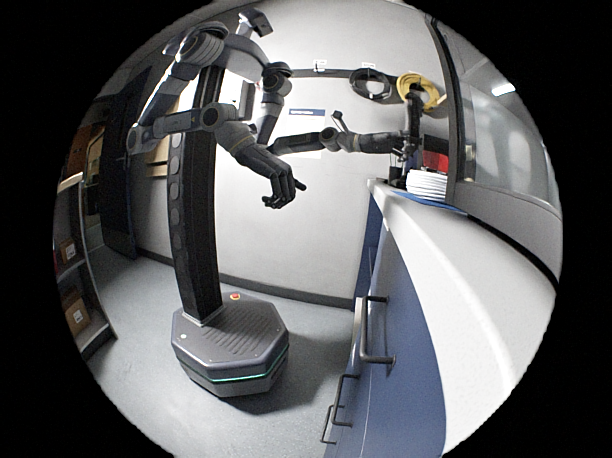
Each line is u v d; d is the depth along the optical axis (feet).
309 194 4.057
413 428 0.267
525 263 0.309
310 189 4.025
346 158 3.710
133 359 2.152
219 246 4.860
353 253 4.201
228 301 3.147
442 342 0.247
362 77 3.109
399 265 0.915
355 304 4.396
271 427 1.832
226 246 4.811
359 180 3.778
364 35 2.694
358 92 3.133
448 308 0.262
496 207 0.462
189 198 2.082
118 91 3.883
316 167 3.878
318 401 2.336
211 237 2.550
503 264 0.303
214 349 2.163
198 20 2.663
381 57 2.849
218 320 2.687
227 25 2.980
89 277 1.971
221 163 4.251
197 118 1.172
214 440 1.387
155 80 3.872
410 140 1.915
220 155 4.202
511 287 0.211
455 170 0.793
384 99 3.186
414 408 0.325
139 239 5.676
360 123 3.451
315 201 4.071
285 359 2.777
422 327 0.485
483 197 0.549
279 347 2.489
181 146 1.834
